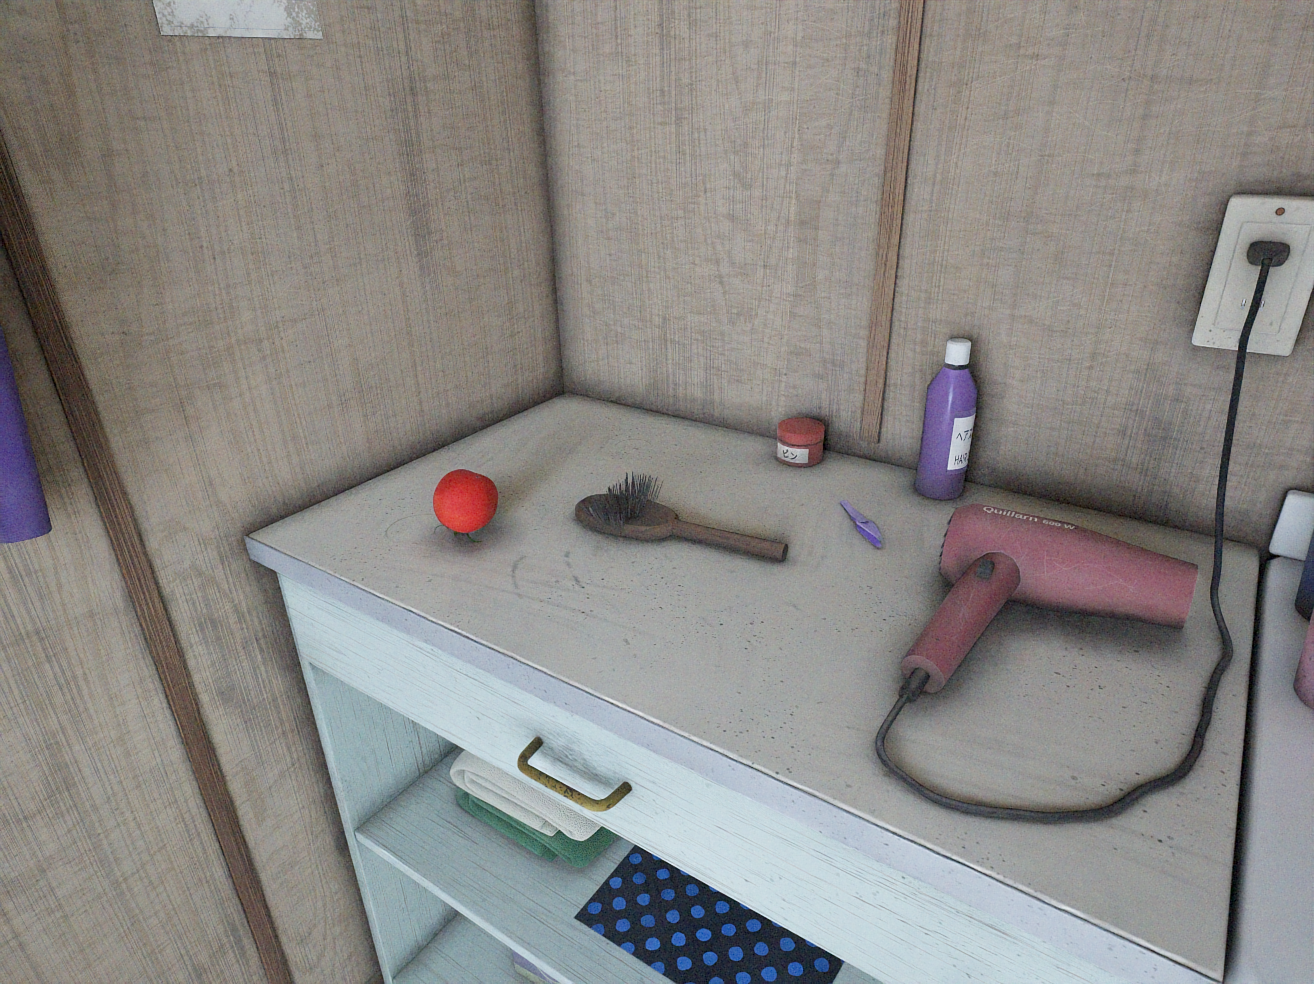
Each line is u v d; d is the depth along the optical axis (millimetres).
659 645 648
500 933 891
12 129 606
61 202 641
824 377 950
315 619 835
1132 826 482
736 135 901
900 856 486
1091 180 730
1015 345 819
